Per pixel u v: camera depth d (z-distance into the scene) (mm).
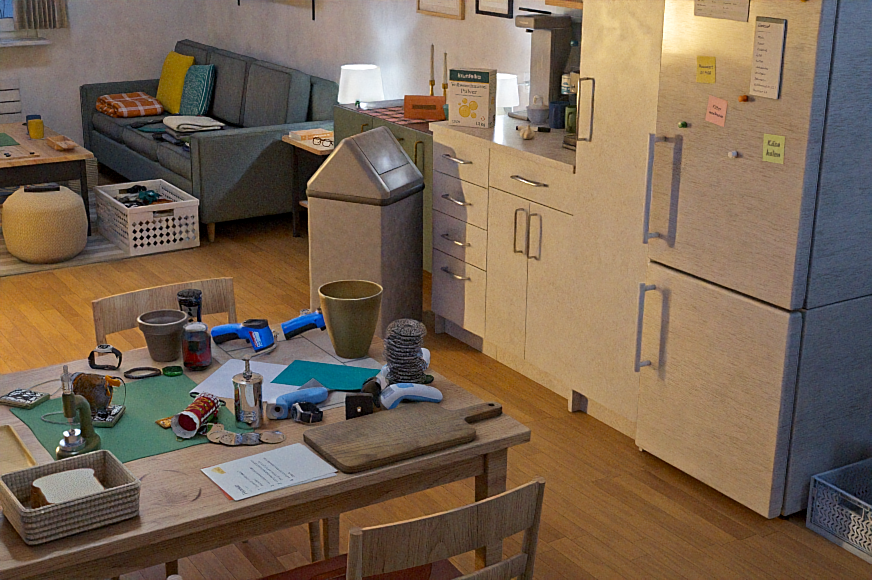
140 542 2060
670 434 3875
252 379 2435
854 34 3199
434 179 4950
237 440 2402
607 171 3985
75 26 7837
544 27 4868
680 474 3931
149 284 5771
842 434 3637
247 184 6445
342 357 2837
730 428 3639
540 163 4289
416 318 5206
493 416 2529
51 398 2599
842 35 3176
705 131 3536
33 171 6295
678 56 3582
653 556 3441
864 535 3429
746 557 3441
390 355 2584
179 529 2094
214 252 6294
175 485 2224
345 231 4917
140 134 7087
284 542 3493
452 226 4888
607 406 4178
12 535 2046
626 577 3333
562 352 4386
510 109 5456
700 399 3731
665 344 3829
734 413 3614
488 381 4665
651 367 3903
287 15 7230
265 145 6440
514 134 4661
